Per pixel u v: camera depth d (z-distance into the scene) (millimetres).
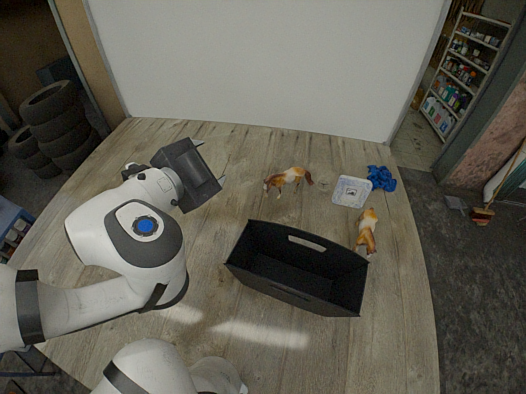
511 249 1240
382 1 567
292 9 677
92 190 840
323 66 828
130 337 461
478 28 1650
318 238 453
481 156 1431
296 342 470
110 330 466
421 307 492
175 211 769
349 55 762
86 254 207
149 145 1052
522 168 1252
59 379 744
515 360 637
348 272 508
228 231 713
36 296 149
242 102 1057
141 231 219
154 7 736
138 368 172
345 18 655
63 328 173
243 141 1053
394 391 345
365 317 499
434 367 363
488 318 915
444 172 1749
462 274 1194
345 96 907
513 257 1183
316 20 690
